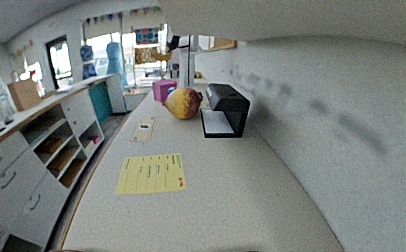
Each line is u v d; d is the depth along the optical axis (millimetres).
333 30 95
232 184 218
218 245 122
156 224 141
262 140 350
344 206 102
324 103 162
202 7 148
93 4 1230
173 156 272
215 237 132
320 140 174
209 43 984
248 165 262
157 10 1758
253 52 380
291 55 223
